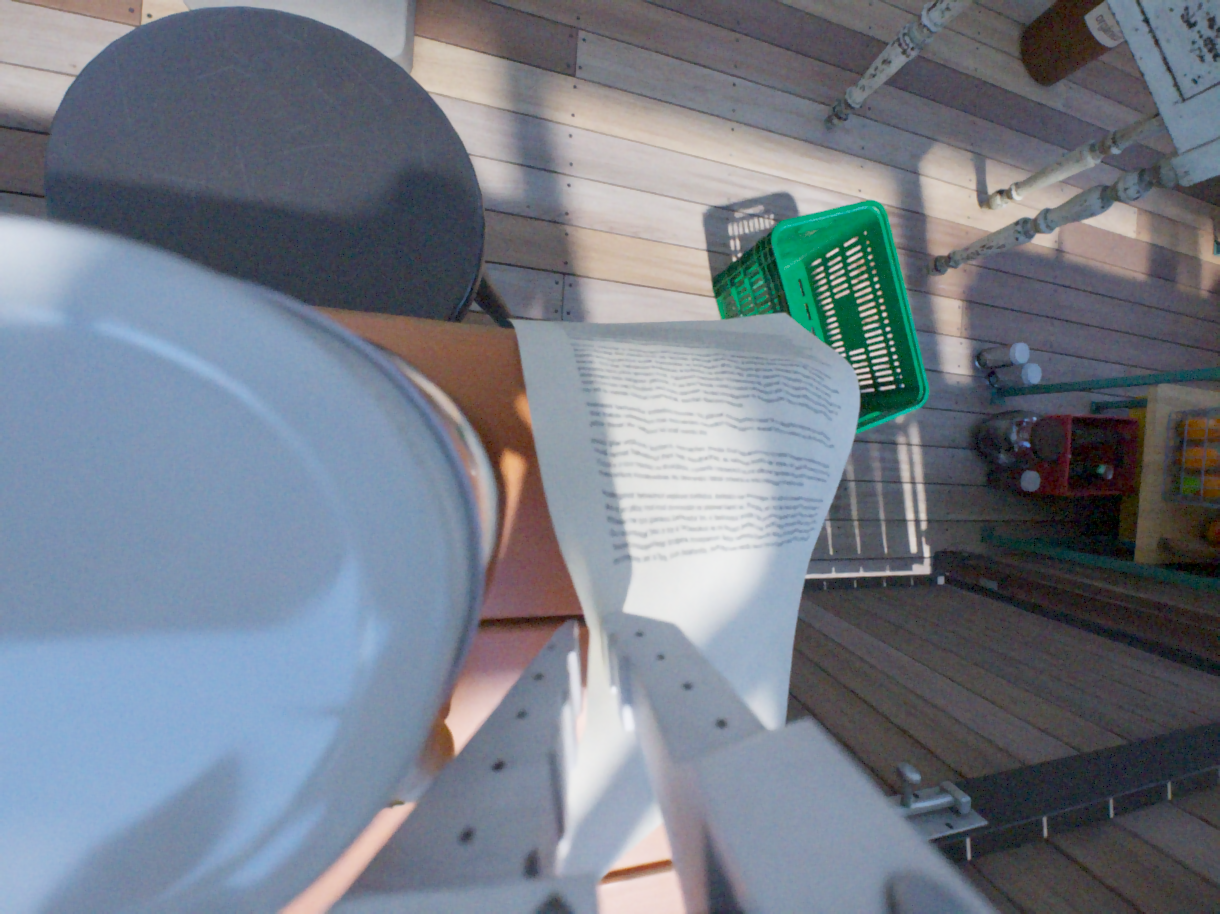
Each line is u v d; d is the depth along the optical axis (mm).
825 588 1241
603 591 109
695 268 1196
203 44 305
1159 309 1742
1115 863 412
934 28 948
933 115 1392
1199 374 1036
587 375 152
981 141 1449
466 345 163
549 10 1070
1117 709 687
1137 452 1521
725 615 158
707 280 1207
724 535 154
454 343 161
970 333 1465
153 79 299
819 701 675
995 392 1500
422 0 995
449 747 141
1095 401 1640
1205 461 1086
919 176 1385
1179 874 402
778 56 1239
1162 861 416
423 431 51
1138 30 743
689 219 1186
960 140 1425
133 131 297
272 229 323
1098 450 1561
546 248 1090
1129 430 1478
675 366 174
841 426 227
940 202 1411
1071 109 1558
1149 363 1725
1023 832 428
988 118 1454
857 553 1377
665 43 1150
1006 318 1507
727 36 1195
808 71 1266
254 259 321
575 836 101
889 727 617
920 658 839
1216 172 792
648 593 124
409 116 342
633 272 1151
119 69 293
